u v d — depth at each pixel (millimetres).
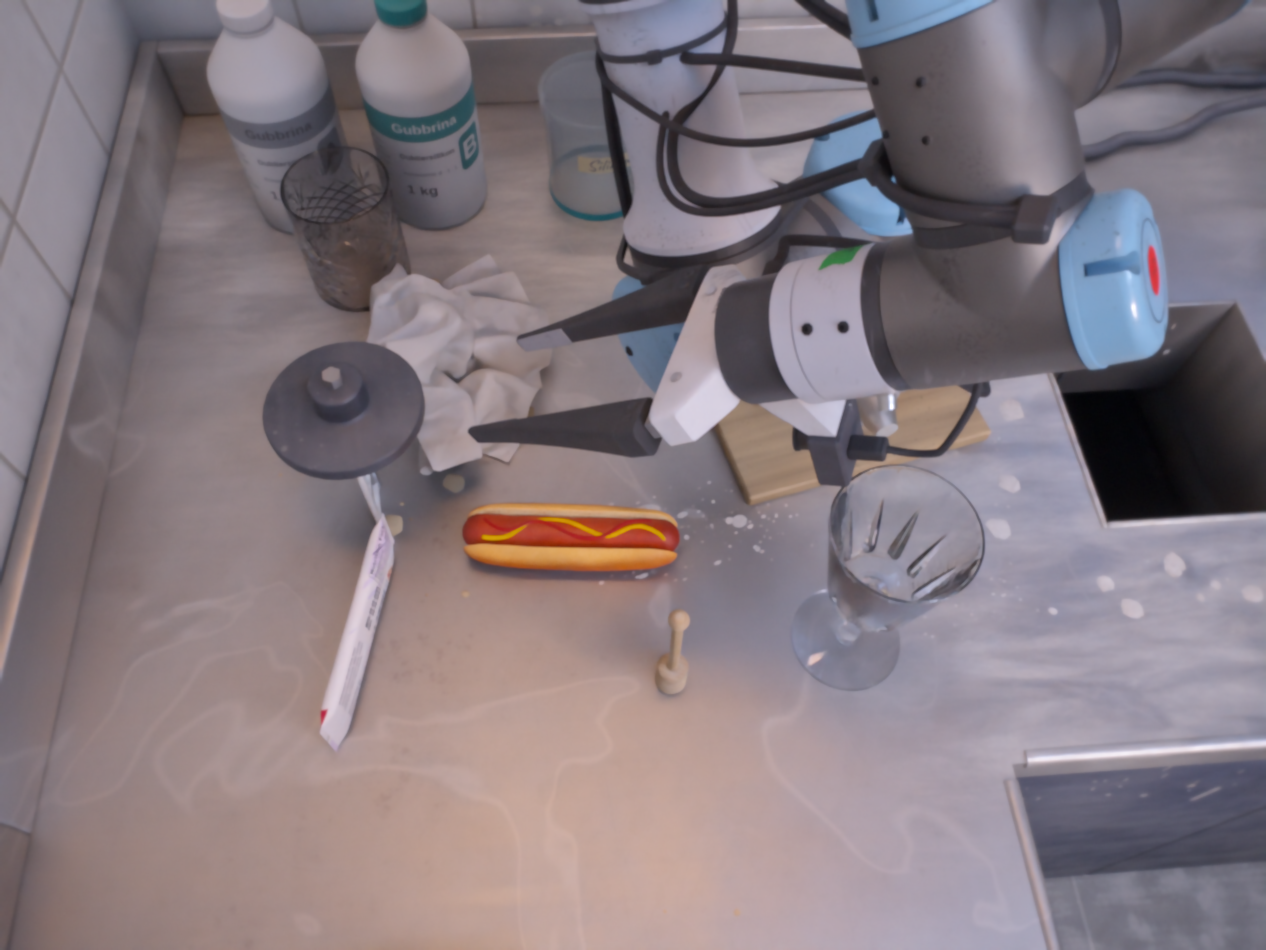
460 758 630
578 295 821
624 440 456
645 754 633
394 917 583
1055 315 350
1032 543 710
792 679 658
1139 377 909
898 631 676
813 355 409
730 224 530
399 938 578
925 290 376
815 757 633
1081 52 334
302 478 731
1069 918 1417
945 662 665
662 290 512
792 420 474
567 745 635
